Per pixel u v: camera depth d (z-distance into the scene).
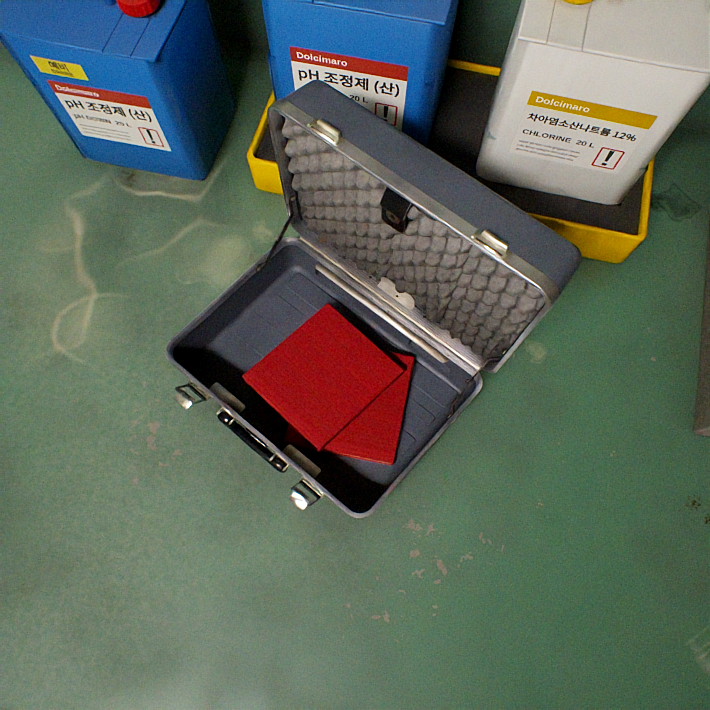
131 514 0.995
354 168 0.752
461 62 1.184
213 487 1.009
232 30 1.303
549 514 0.988
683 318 1.102
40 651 0.926
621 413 1.043
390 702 0.898
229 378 1.069
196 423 1.046
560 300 1.116
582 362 1.075
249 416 1.045
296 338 1.027
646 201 1.071
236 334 1.094
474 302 0.806
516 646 0.922
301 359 1.016
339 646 0.925
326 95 0.748
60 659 0.922
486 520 0.986
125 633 0.934
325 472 1.011
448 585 0.953
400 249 0.844
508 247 0.667
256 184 1.187
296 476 1.013
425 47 0.843
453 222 0.677
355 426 1.007
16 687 0.910
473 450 1.024
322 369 1.011
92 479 1.015
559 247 0.672
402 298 0.988
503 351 0.900
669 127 0.870
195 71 1.036
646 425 1.036
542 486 1.003
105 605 0.948
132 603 0.949
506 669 0.911
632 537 0.974
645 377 1.065
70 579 0.962
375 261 0.940
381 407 1.018
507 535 0.978
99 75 0.956
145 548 0.977
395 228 0.777
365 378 1.008
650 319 1.102
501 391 1.059
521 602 0.943
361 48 0.873
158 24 0.917
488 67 1.179
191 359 1.075
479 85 1.179
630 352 1.081
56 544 0.980
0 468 1.023
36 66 0.972
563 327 1.098
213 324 1.052
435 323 0.974
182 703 0.900
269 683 0.909
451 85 1.179
